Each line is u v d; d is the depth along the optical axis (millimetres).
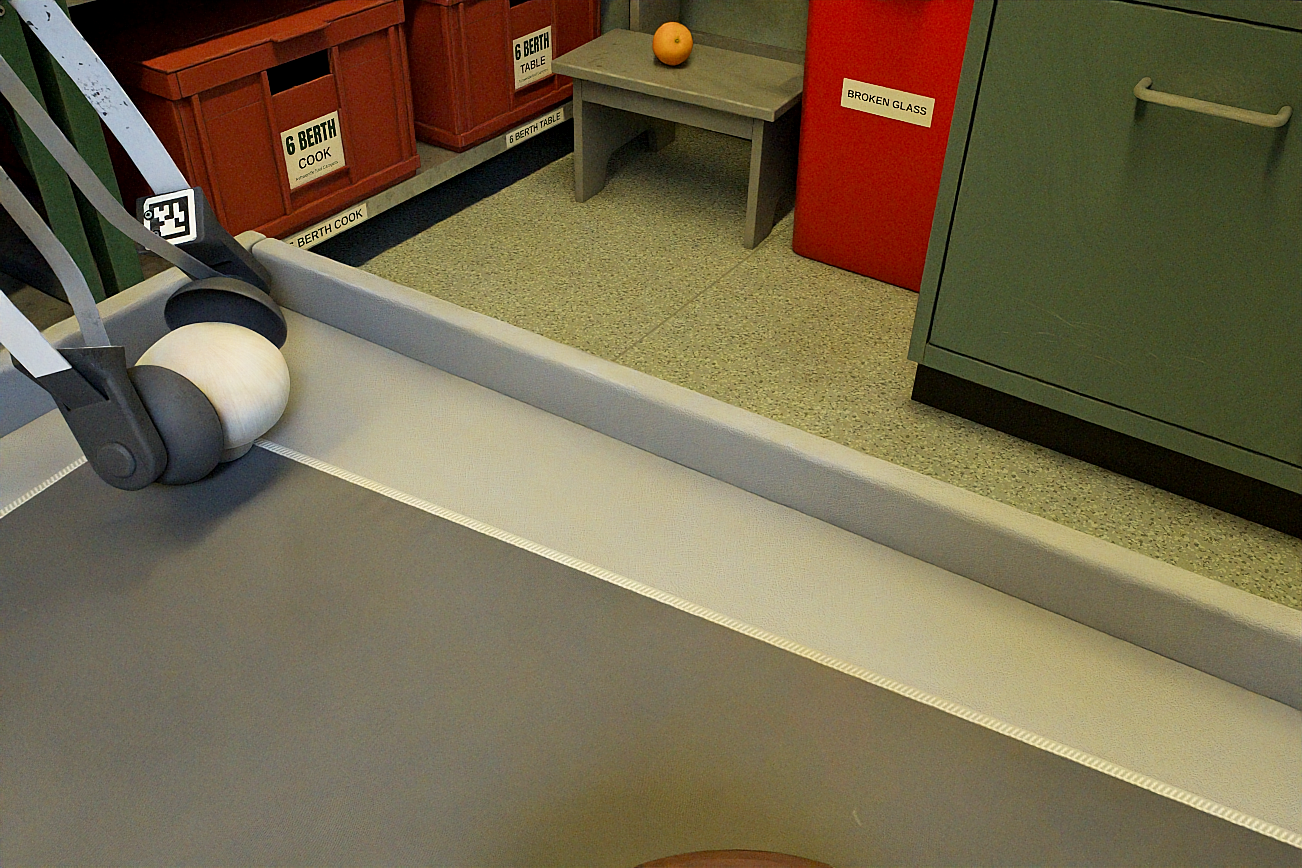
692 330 1645
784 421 1469
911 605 340
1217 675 319
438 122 1834
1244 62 1052
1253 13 1029
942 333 1380
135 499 368
